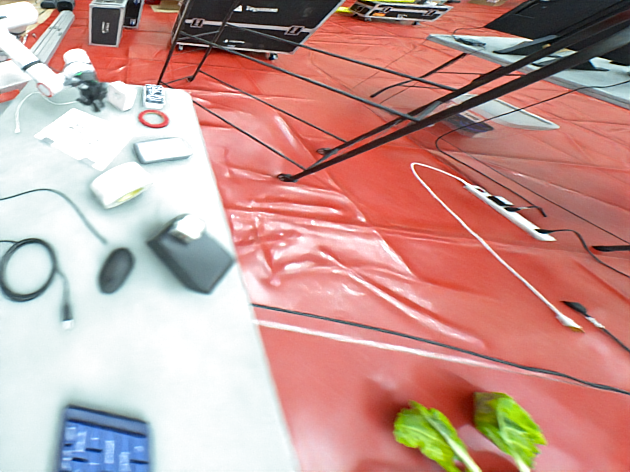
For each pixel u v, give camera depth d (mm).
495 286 937
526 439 599
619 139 1667
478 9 4994
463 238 1089
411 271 976
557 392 716
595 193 1298
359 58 2776
